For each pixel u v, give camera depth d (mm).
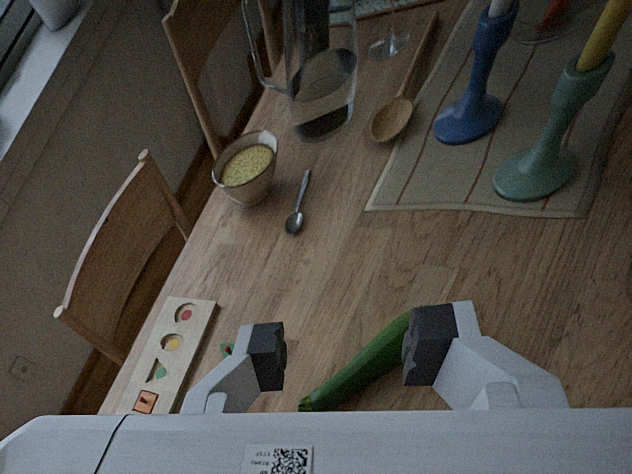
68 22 1152
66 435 81
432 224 418
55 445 81
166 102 1496
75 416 86
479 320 370
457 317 78
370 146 482
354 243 452
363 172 476
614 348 319
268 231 512
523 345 348
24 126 1089
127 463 71
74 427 82
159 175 626
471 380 75
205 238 559
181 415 75
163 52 1401
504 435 52
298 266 476
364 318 420
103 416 83
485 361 69
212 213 568
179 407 490
